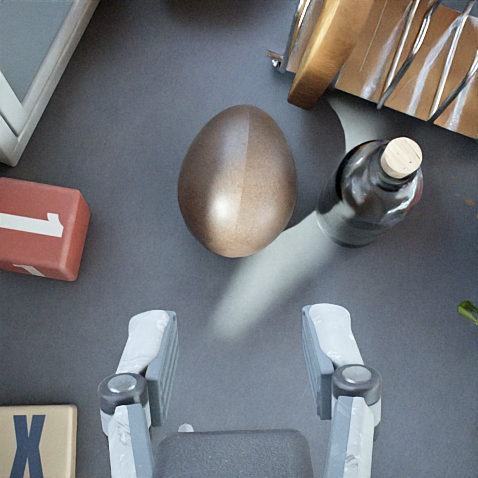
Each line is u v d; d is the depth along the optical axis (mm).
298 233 381
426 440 362
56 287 367
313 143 393
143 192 381
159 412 180
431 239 385
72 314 365
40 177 379
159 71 397
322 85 333
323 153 392
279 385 363
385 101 376
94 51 397
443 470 359
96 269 371
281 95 398
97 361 361
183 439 105
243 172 324
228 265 375
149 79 395
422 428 363
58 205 336
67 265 337
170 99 393
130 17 403
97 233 375
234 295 372
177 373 362
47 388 356
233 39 404
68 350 361
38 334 362
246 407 360
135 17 403
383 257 381
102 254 372
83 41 398
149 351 186
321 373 176
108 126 388
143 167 384
